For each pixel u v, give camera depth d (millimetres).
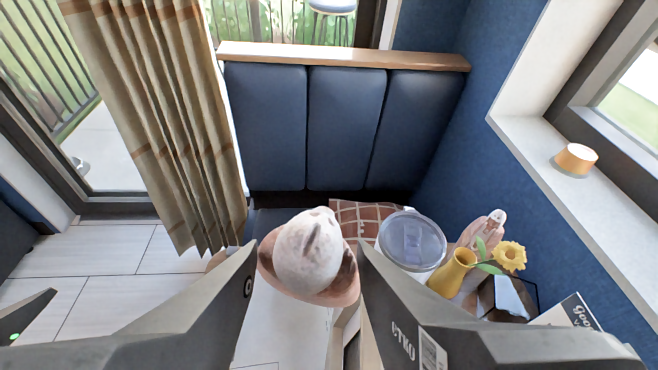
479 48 769
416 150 967
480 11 765
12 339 265
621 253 451
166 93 827
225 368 90
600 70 616
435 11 824
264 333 502
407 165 1015
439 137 953
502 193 680
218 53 721
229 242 1299
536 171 582
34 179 1275
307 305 542
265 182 1027
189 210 1180
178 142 919
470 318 72
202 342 73
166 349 58
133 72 781
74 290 1248
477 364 50
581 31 593
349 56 770
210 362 79
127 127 878
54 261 1332
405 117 868
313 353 486
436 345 63
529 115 739
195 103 867
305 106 837
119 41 726
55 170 1295
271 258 118
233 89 772
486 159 739
